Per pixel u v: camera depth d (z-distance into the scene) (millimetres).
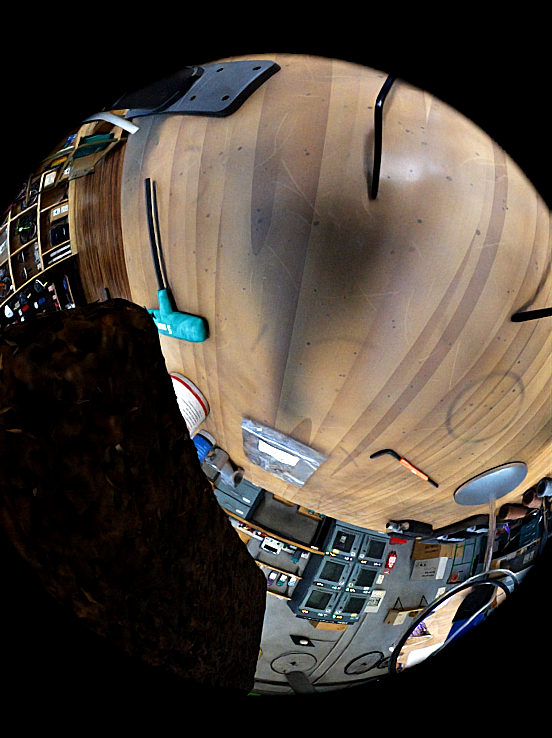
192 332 170
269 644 799
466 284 70
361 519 356
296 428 222
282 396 198
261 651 647
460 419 118
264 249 115
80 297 2356
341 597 1214
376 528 374
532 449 73
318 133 50
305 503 411
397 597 1257
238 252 123
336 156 59
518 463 90
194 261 141
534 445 70
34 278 1138
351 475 240
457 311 82
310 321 135
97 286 1958
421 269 81
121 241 1241
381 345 121
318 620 983
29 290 1128
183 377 264
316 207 85
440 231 62
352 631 908
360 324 120
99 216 1109
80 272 2035
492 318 69
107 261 1512
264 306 143
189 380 265
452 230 57
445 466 155
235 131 58
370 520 343
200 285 155
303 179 76
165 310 173
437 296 84
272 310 142
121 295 1767
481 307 70
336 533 1859
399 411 145
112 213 1044
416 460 170
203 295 160
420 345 107
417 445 157
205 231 120
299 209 89
